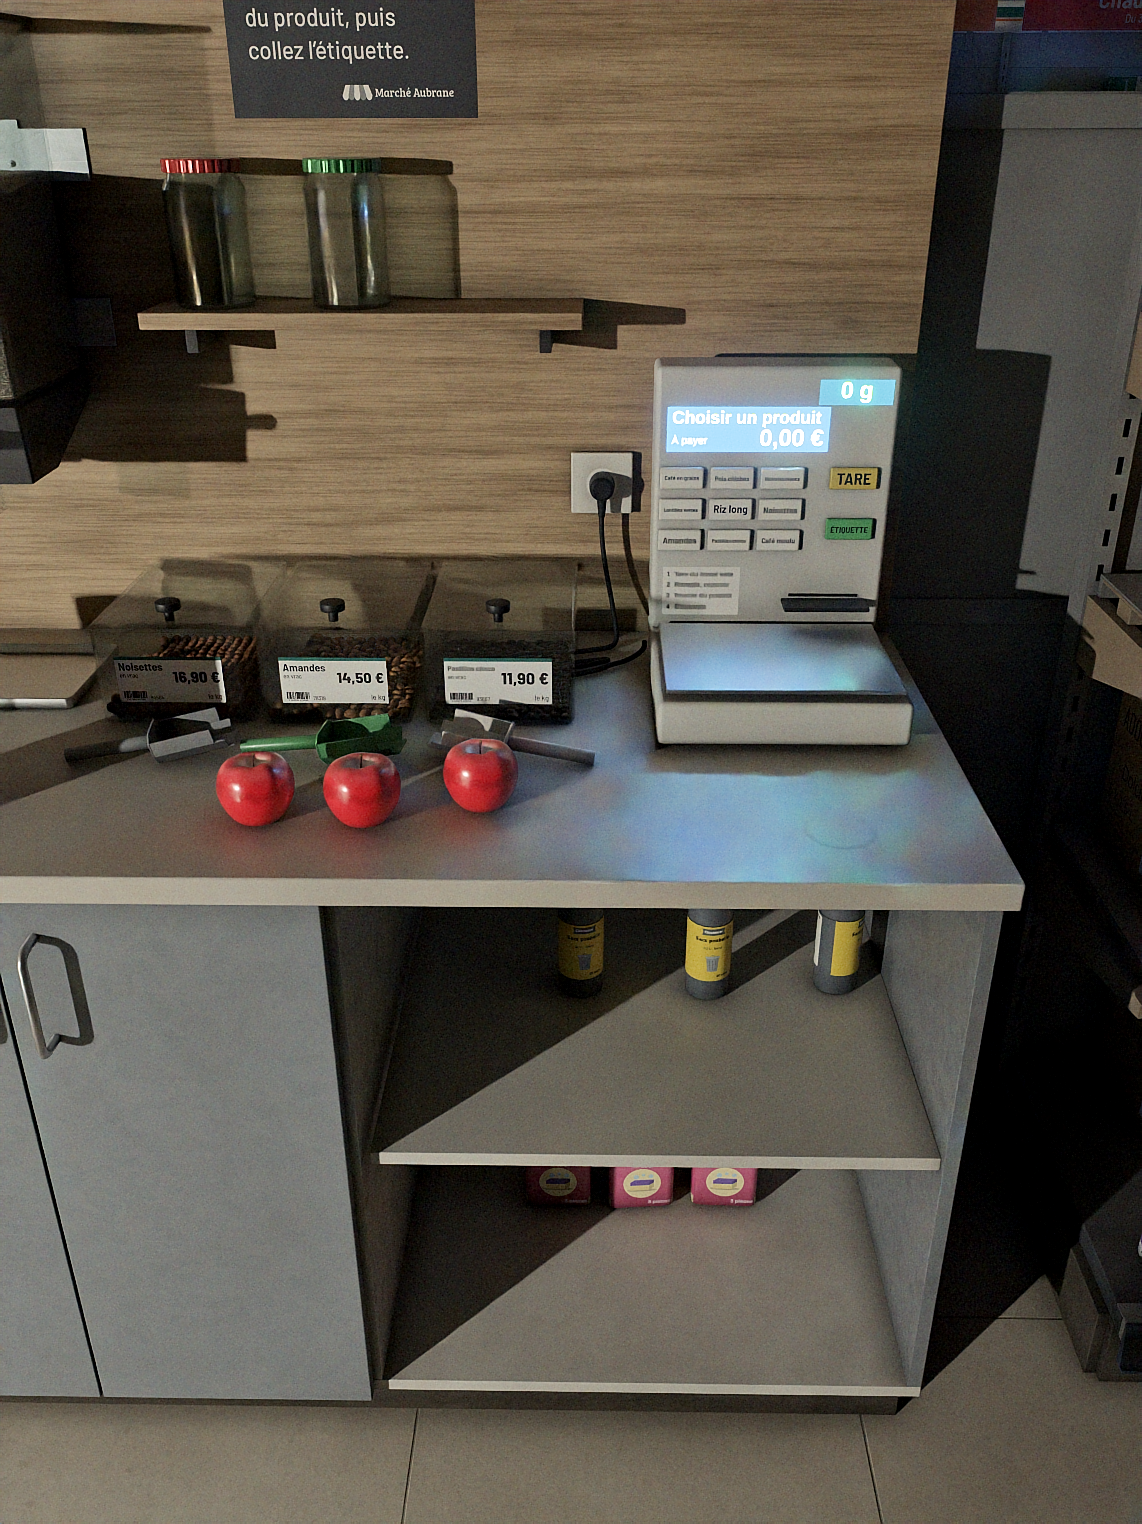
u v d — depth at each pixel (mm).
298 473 1803
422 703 1668
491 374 1738
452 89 1586
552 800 1433
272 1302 1589
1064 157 1702
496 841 1354
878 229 1649
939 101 1583
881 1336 1735
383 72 1579
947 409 1850
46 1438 1734
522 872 1299
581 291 1689
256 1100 1445
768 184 1628
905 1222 1680
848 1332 1741
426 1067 1653
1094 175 1711
